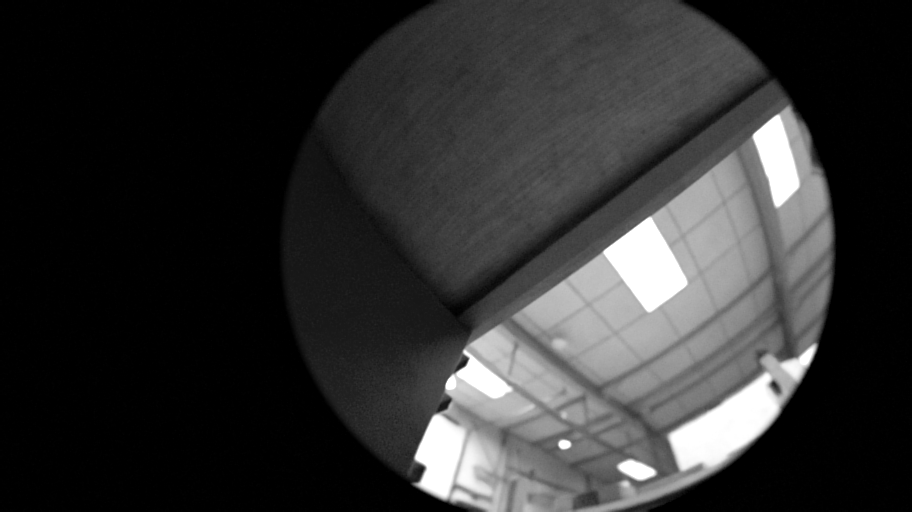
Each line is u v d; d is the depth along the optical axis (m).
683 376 6.059
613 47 0.291
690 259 4.606
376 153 0.339
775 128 3.560
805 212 4.337
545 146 0.344
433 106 0.319
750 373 6.199
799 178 3.987
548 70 0.305
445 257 0.400
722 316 5.095
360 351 0.205
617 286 4.735
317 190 0.254
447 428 5.315
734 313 5.353
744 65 0.284
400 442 0.172
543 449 7.478
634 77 0.306
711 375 6.054
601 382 5.929
